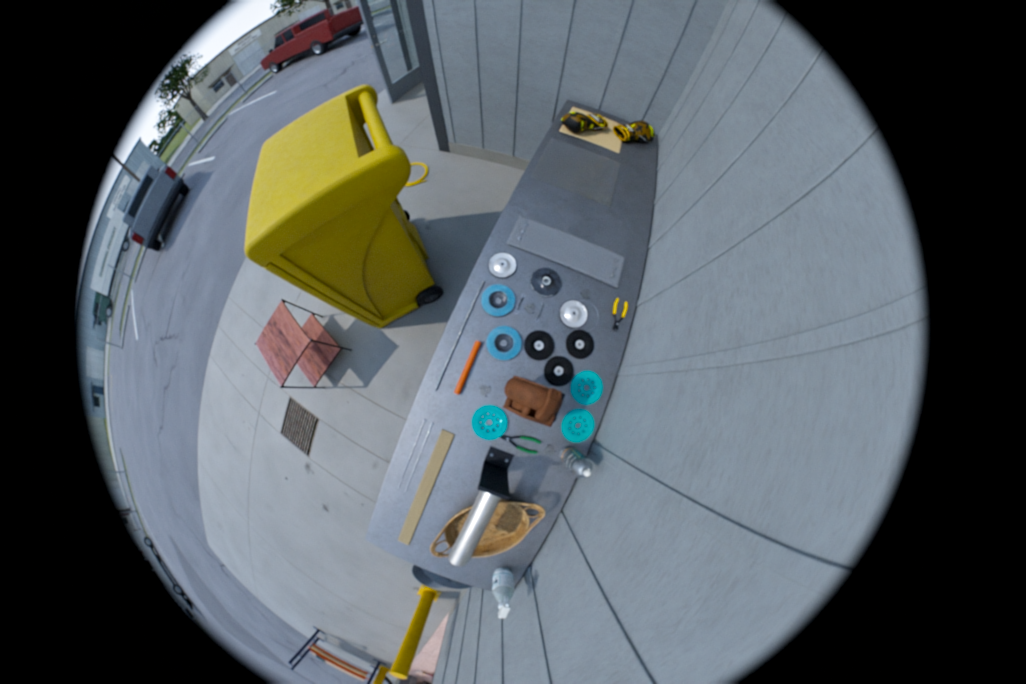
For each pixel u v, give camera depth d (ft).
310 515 4.867
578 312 3.049
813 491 0.321
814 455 0.406
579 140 3.766
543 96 4.350
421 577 4.061
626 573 1.096
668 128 3.378
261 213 1.940
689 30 1.367
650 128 3.526
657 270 2.855
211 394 5.433
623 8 1.574
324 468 5.236
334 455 5.333
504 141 6.180
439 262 6.399
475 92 4.721
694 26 1.218
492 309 3.052
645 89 3.152
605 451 2.394
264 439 5.281
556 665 0.730
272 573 3.955
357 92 2.537
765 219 1.046
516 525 2.536
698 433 1.278
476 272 3.190
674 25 1.440
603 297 3.140
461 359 2.969
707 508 0.882
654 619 0.599
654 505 1.316
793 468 0.493
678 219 2.534
